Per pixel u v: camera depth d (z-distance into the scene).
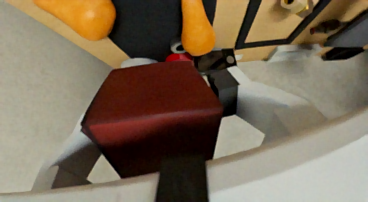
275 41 0.310
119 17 0.214
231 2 0.202
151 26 0.249
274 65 0.432
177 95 0.052
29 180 0.198
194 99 0.050
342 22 0.205
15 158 0.182
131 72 0.072
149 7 0.202
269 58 0.394
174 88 0.057
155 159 0.060
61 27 0.206
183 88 0.057
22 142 0.198
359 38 0.236
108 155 0.053
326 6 0.186
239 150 0.436
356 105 0.358
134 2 0.188
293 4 0.163
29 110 0.218
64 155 0.052
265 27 0.266
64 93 0.303
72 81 0.330
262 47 0.354
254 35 0.297
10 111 0.183
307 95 0.402
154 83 0.061
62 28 0.209
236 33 0.290
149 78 0.065
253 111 0.053
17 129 0.192
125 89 0.057
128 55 0.341
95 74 0.422
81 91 0.359
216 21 0.249
